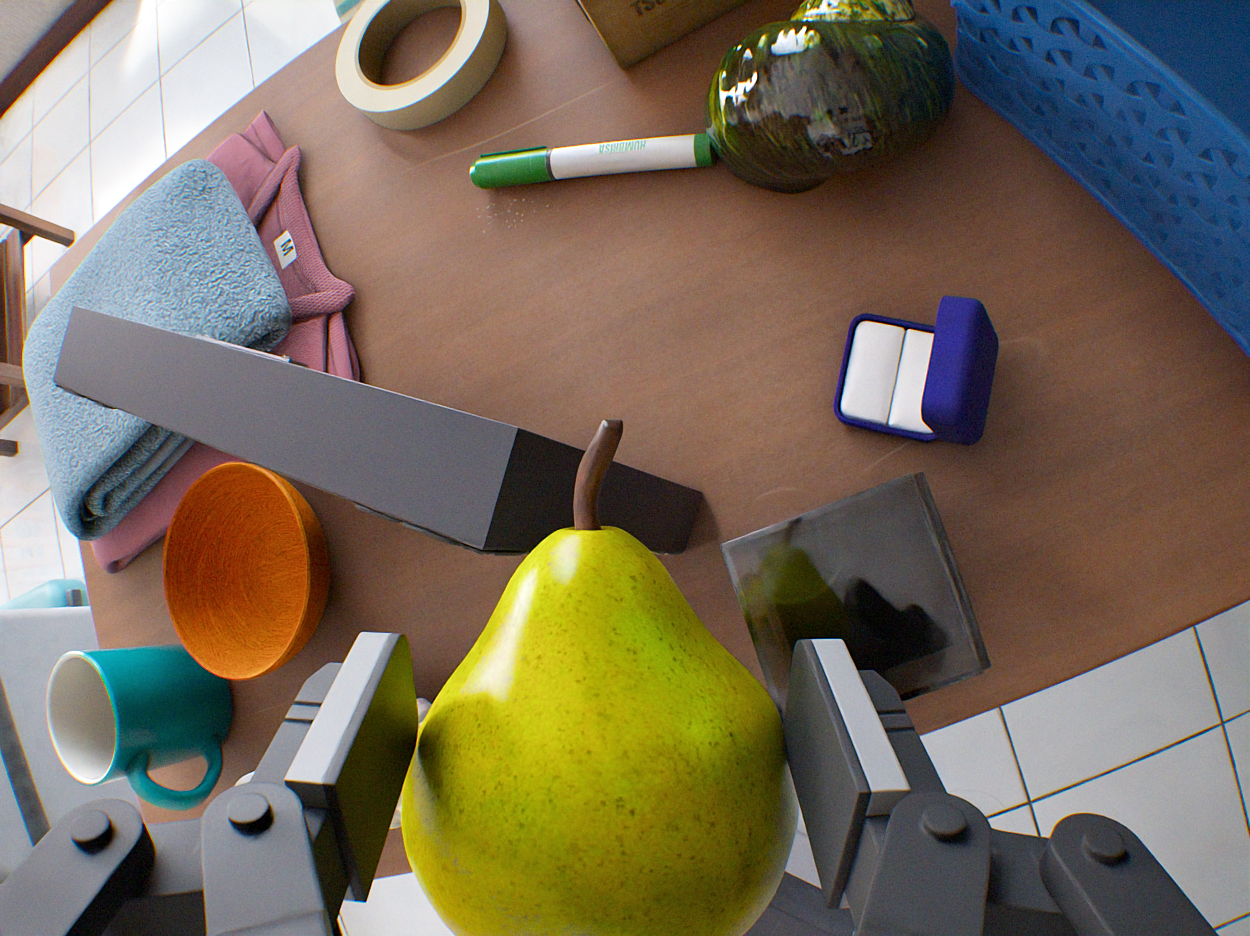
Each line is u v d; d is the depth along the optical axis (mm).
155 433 427
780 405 358
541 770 104
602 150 377
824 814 98
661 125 386
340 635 429
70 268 551
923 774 93
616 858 98
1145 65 211
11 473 1706
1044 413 319
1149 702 896
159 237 415
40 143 1808
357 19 431
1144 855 70
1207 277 276
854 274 350
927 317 338
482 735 111
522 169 392
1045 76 271
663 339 378
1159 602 296
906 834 77
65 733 394
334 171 456
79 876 65
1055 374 318
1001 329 327
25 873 64
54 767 775
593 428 387
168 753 403
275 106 481
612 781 102
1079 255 316
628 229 388
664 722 108
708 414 369
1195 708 873
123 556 476
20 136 1862
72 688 403
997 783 956
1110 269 311
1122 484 305
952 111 337
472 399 410
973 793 966
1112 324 310
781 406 358
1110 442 308
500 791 104
